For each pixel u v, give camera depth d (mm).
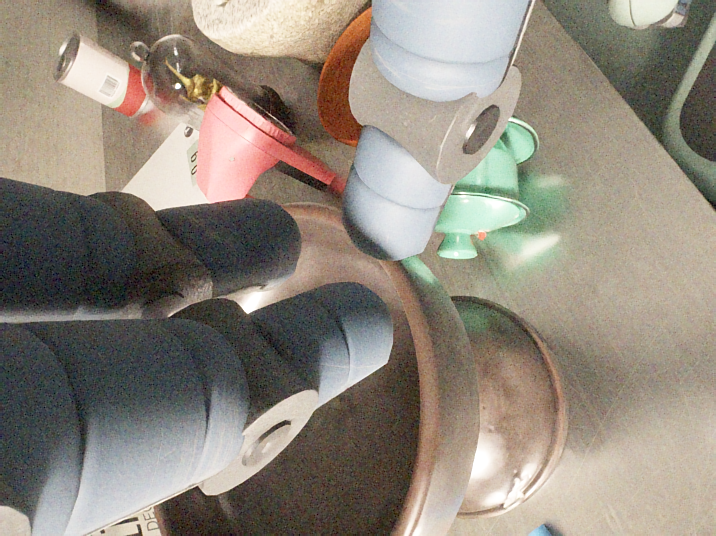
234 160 340
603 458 254
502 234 317
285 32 369
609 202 280
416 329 132
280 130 339
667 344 248
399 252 79
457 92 56
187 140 571
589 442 260
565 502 261
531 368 256
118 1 884
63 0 892
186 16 689
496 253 317
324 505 191
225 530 194
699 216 251
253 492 209
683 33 1123
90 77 646
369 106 66
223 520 198
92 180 724
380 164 68
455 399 134
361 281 200
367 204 73
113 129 766
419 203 71
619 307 265
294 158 362
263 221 72
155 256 56
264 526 197
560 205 298
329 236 193
